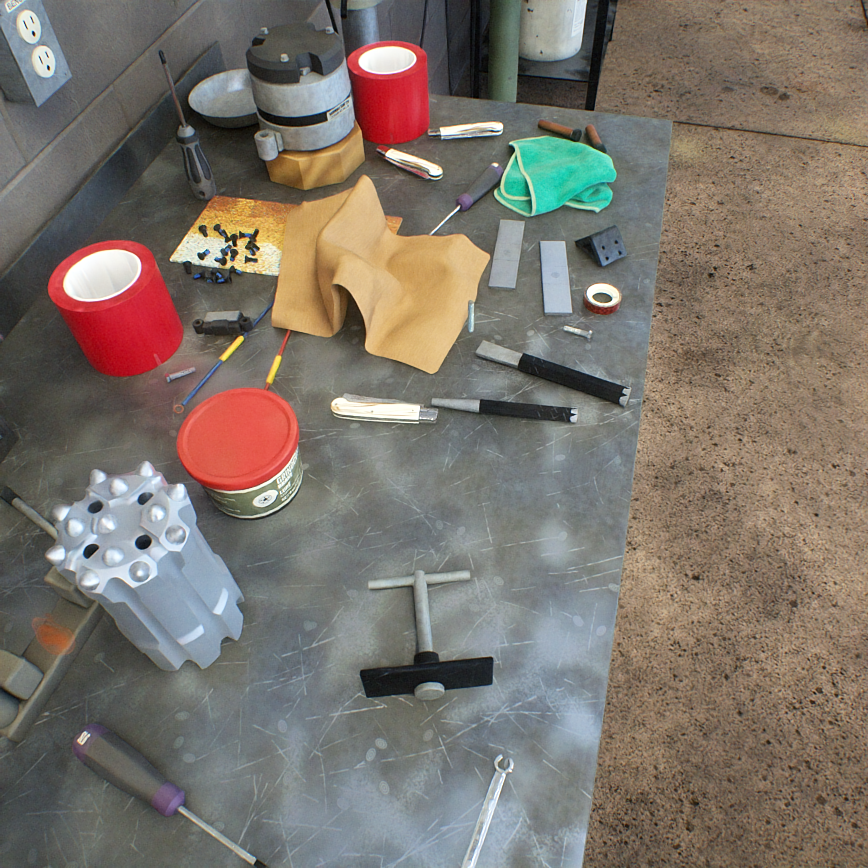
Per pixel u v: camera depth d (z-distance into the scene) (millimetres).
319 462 733
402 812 539
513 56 2115
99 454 749
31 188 873
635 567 1633
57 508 502
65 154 917
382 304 839
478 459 729
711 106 2786
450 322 824
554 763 556
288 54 894
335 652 615
